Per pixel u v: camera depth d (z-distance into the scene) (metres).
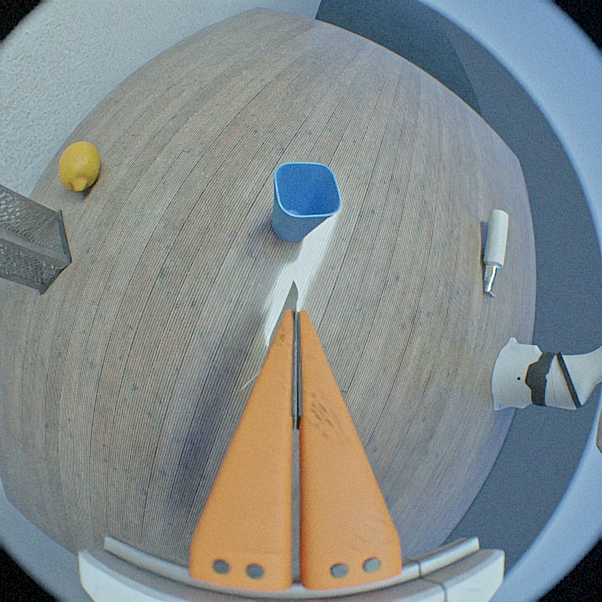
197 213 0.275
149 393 0.237
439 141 0.409
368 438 0.293
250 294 0.280
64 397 0.199
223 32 0.325
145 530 0.190
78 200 0.232
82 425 0.201
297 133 0.321
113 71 0.246
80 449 0.191
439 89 0.479
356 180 0.333
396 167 0.358
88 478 0.183
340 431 0.062
